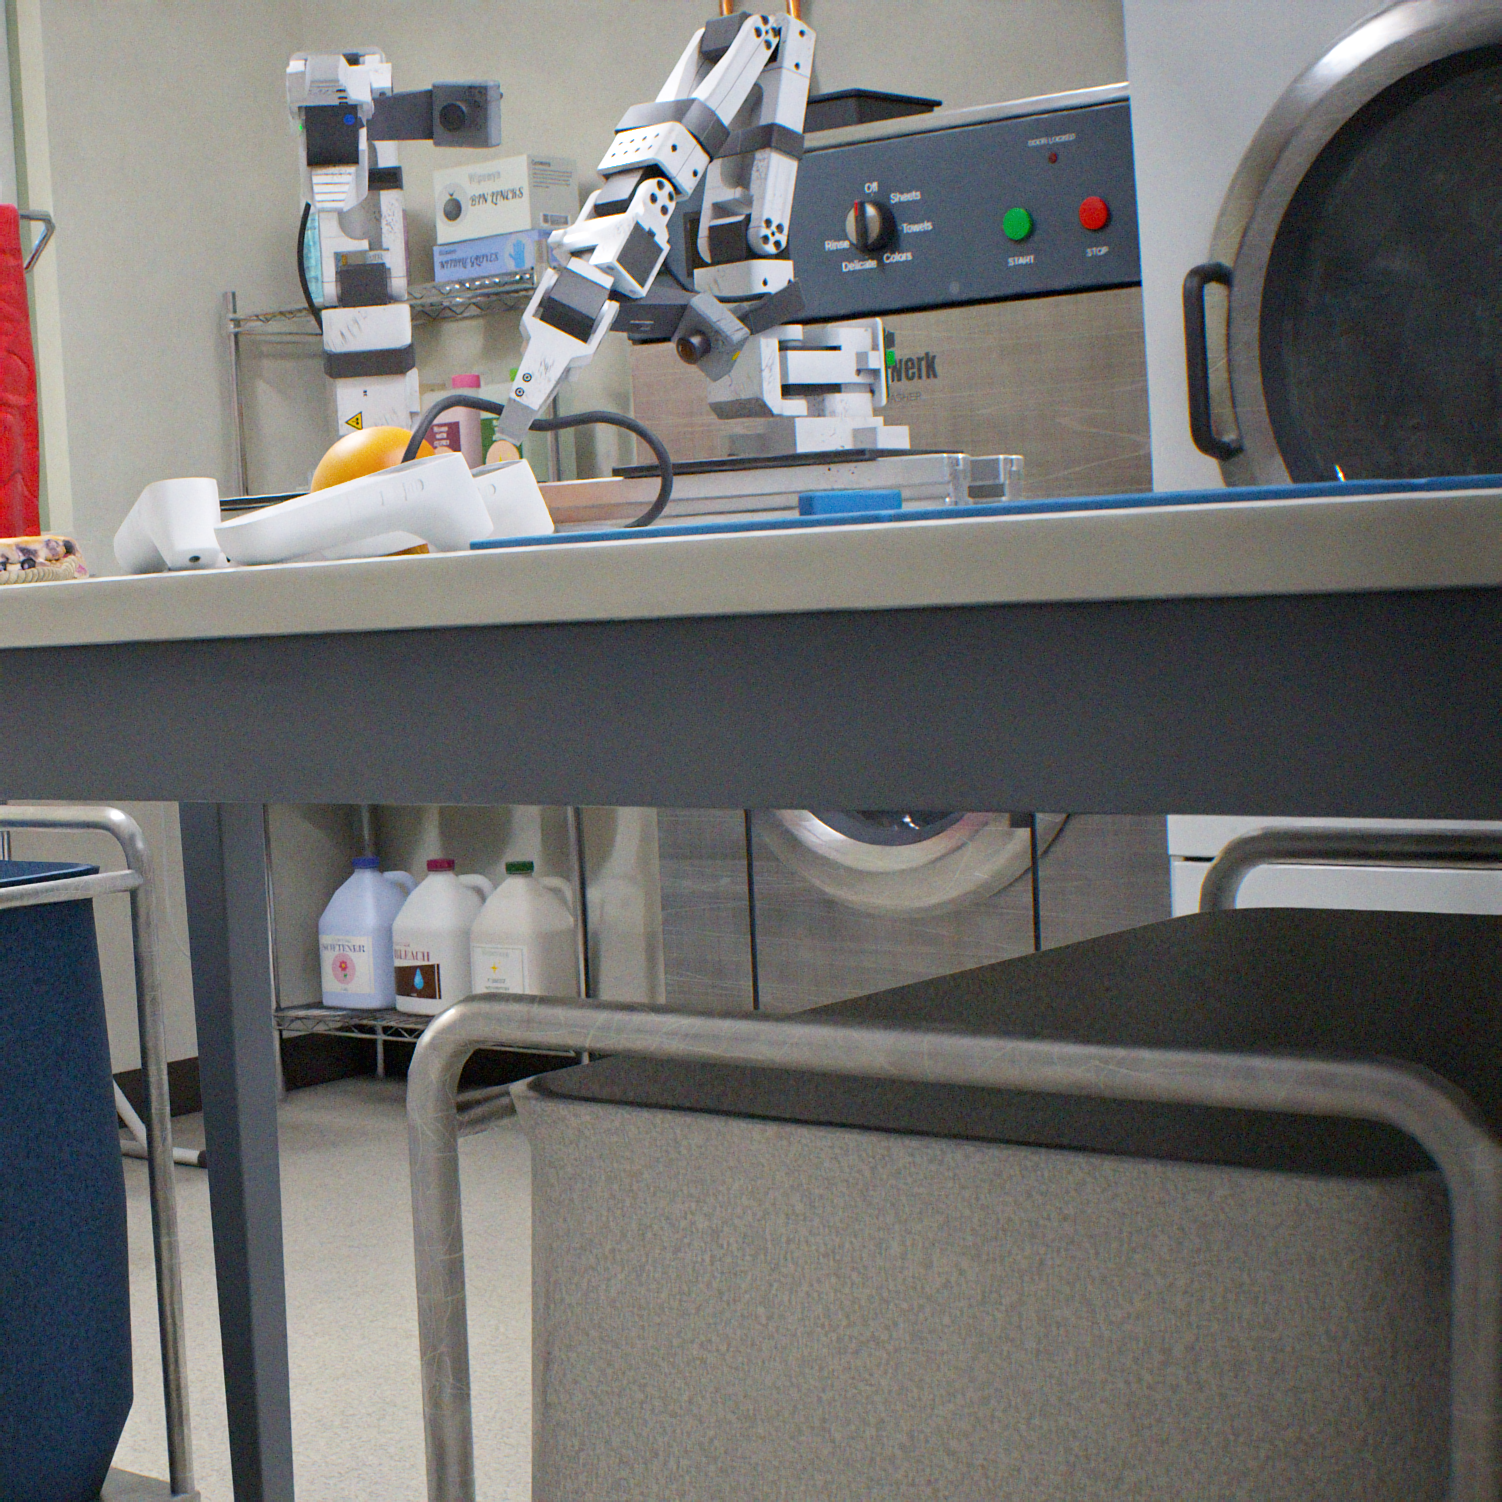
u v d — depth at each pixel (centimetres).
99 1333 246.0
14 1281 239.6
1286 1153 169.5
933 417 339.5
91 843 501.5
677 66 168.9
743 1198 117.3
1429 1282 96.7
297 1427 318.9
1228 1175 100.3
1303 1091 95.6
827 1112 144.0
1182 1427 103.0
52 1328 242.5
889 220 338.6
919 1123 149.5
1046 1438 107.4
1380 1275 97.2
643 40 472.8
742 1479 118.3
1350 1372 98.0
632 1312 122.0
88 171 496.5
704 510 169.3
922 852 341.7
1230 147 288.0
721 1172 117.8
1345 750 95.0
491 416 478.7
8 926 239.0
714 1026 114.2
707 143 163.5
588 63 481.8
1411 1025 162.9
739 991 370.7
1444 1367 96.8
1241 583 93.0
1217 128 288.8
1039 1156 106.1
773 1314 116.6
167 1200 248.2
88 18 495.4
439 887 503.5
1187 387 295.3
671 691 116.1
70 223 494.3
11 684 146.7
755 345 167.3
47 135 490.4
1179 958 167.2
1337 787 95.4
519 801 122.7
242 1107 235.3
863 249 339.9
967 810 106.6
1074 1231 105.9
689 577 109.8
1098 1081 101.6
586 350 158.5
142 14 503.5
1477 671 91.2
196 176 513.0
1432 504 87.7
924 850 341.5
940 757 107.1
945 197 333.7
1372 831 164.9
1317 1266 98.6
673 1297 120.3
